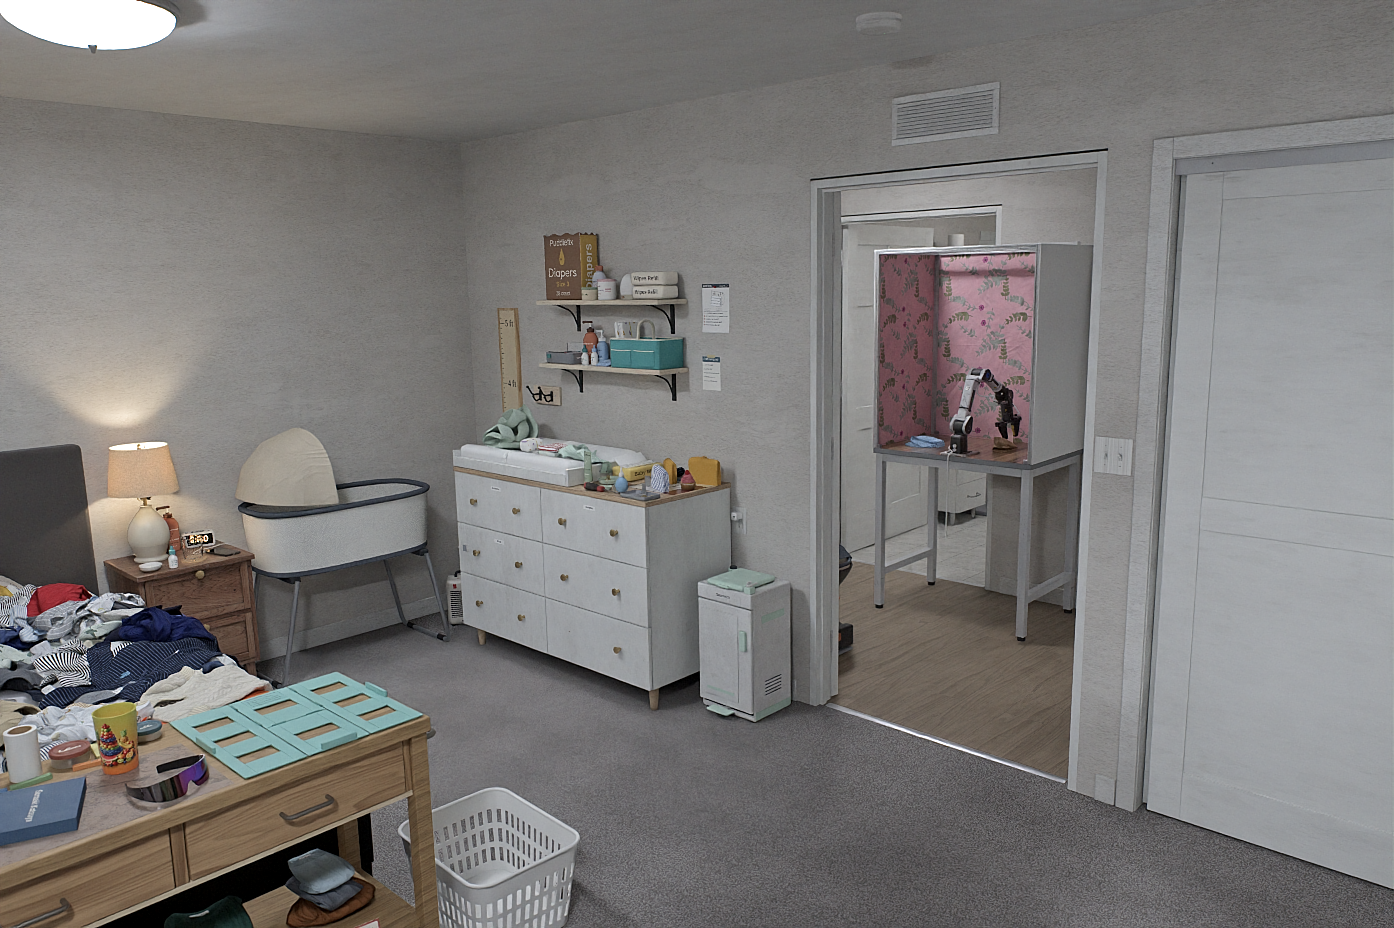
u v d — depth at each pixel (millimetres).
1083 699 3371
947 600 5508
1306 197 2759
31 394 4003
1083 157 3126
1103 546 3253
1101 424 3203
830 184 3766
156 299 4298
